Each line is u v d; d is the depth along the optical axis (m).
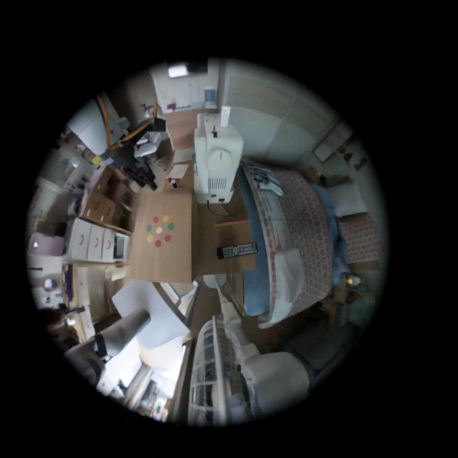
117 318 0.729
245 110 0.533
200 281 1.037
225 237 0.384
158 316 0.298
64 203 0.327
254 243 0.363
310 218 0.559
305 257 0.516
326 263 0.446
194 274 0.252
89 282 0.596
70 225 0.333
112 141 0.068
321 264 0.468
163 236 0.230
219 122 0.165
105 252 0.680
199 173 0.231
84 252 0.443
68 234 0.330
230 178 0.255
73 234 0.345
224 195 0.345
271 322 0.411
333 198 0.594
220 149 0.146
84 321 0.283
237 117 0.639
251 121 0.662
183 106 0.651
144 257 0.218
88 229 0.489
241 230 0.391
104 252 0.667
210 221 0.399
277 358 0.069
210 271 0.356
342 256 0.432
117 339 0.123
